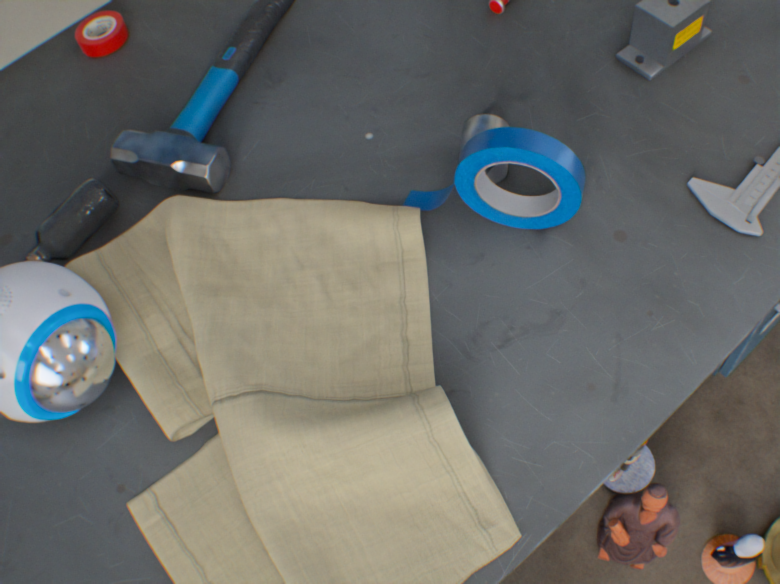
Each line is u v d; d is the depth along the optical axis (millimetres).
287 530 512
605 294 611
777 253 623
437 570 502
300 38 780
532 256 632
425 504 529
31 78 779
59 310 510
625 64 740
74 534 528
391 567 504
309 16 798
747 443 1408
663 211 649
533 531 519
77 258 638
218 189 676
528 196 640
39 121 743
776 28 763
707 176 666
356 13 796
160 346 598
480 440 555
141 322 607
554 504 528
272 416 529
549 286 617
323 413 535
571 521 1353
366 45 769
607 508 1186
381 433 516
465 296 616
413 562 506
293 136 710
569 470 540
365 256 636
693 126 696
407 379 579
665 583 1288
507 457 547
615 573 1302
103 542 525
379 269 629
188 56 777
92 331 525
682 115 704
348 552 510
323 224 651
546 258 630
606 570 1306
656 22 698
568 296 611
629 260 626
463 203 662
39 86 771
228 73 721
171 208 650
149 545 523
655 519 1126
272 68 759
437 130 705
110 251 647
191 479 545
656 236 637
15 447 564
